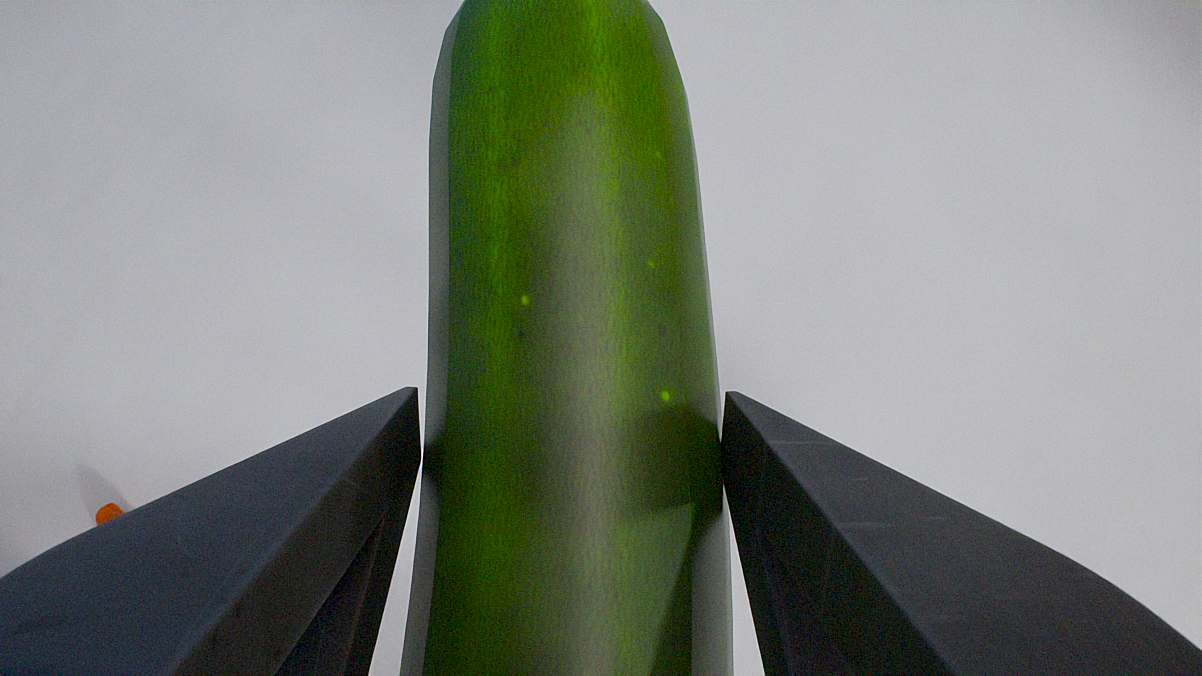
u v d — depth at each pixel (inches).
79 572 3.43
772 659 4.90
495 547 5.14
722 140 20.09
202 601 3.31
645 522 5.17
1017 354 18.94
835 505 4.15
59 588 3.32
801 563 4.40
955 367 18.77
